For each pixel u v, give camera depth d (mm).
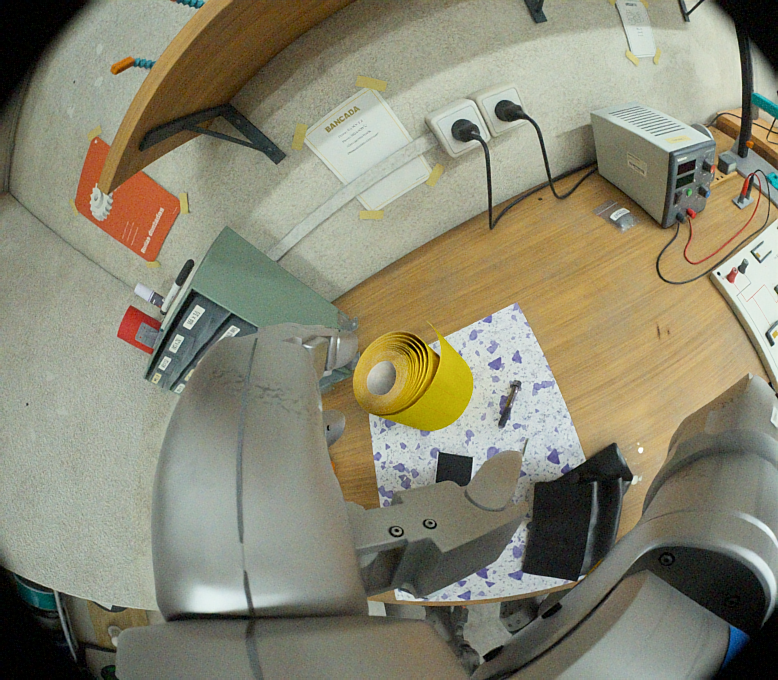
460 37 215
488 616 687
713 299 186
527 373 325
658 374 219
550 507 218
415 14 179
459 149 356
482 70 265
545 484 235
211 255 305
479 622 686
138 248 383
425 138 359
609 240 322
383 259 587
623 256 299
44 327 193
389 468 373
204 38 64
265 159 349
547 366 313
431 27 200
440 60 252
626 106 220
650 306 252
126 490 280
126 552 198
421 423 318
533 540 213
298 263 552
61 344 235
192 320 300
